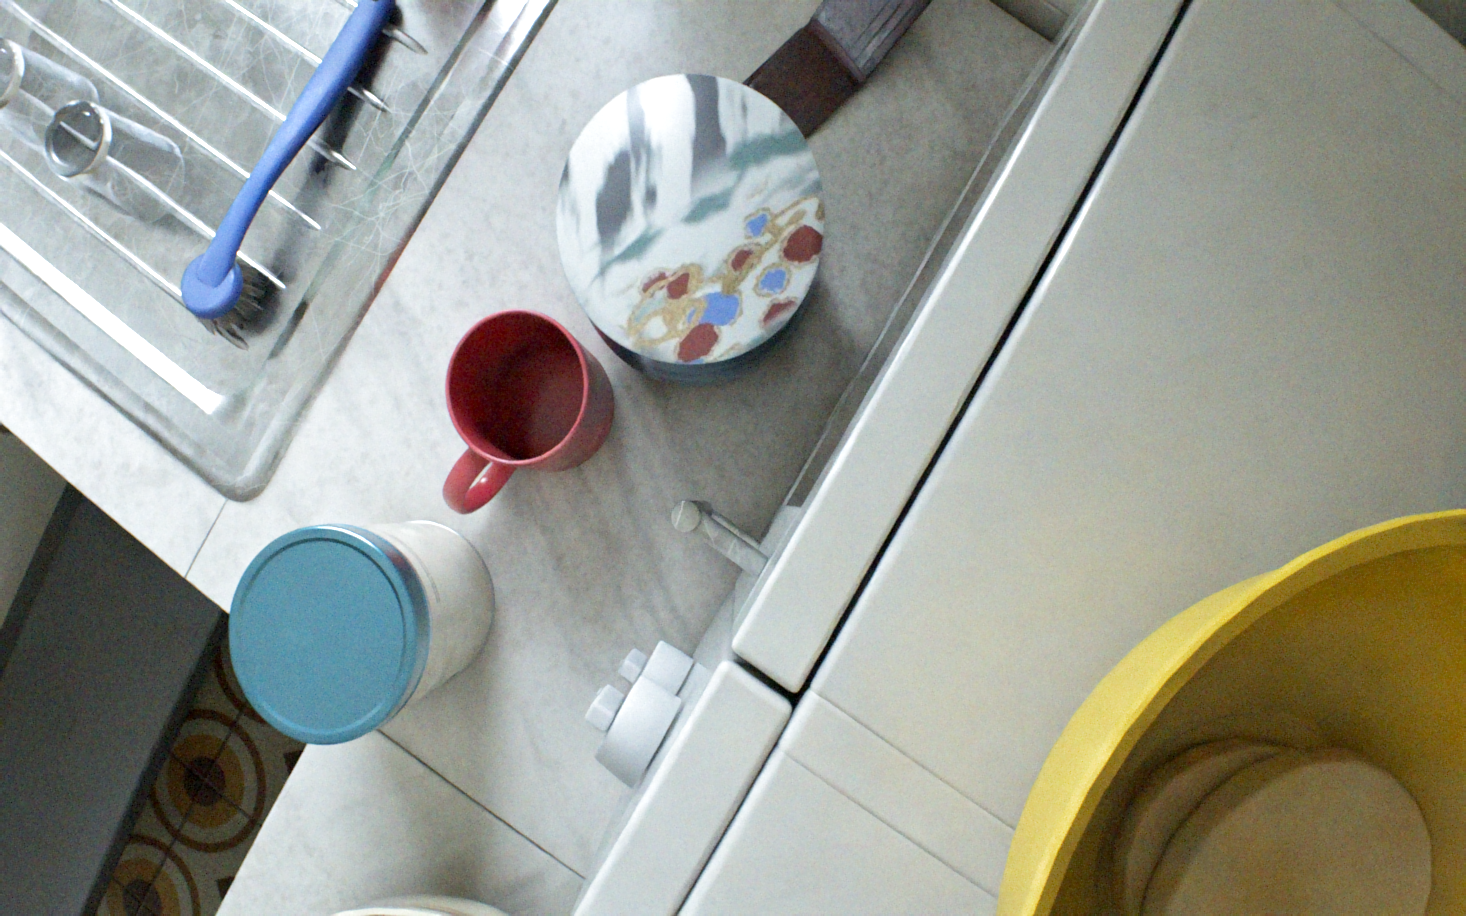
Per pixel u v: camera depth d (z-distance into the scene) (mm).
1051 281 311
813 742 303
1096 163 316
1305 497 307
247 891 564
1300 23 316
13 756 1200
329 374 579
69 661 1208
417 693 468
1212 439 308
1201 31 315
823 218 462
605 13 592
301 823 566
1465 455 308
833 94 584
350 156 591
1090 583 306
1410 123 314
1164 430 308
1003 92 590
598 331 509
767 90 586
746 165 457
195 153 591
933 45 591
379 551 434
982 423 308
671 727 363
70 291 583
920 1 551
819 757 303
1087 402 309
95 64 592
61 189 590
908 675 304
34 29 594
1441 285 311
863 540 309
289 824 566
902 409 311
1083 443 308
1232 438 308
